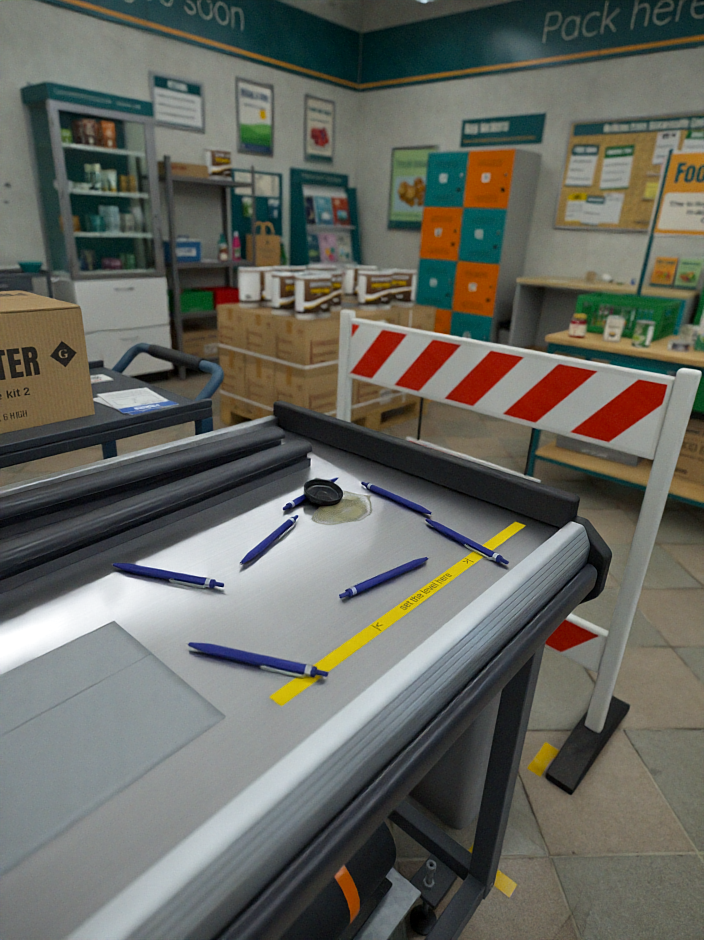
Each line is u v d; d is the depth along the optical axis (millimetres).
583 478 3199
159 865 356
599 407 1297
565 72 4537
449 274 5121
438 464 938
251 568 700
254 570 696
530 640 649
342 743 449
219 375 1229
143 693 510
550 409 1377
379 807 459
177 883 348
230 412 3736
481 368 1477
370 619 619
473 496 911
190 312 4682
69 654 550
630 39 4198
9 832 392
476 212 4811
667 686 1752
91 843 388
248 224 5242
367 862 971
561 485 3098
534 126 4784
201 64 4528
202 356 4877
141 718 484
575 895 1192
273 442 1040
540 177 4859
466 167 4768
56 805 411
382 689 498
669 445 1213
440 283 5203
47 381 1020
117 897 339
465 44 4969
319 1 5161
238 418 3799
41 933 339
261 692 517
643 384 1222
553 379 1353
